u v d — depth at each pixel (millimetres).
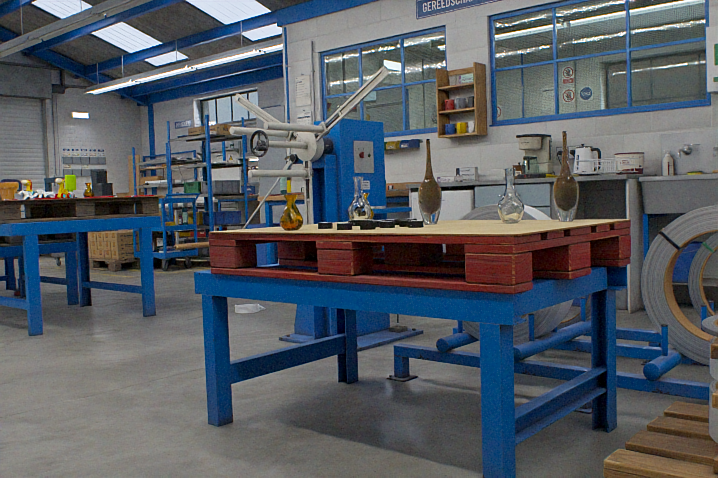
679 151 4697
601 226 2163
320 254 2177
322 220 4068
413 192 5640
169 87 13087
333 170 3949
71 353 3958
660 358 2499
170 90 13720
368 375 3263
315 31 7034
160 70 11418
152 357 3794
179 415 2737
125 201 5450
